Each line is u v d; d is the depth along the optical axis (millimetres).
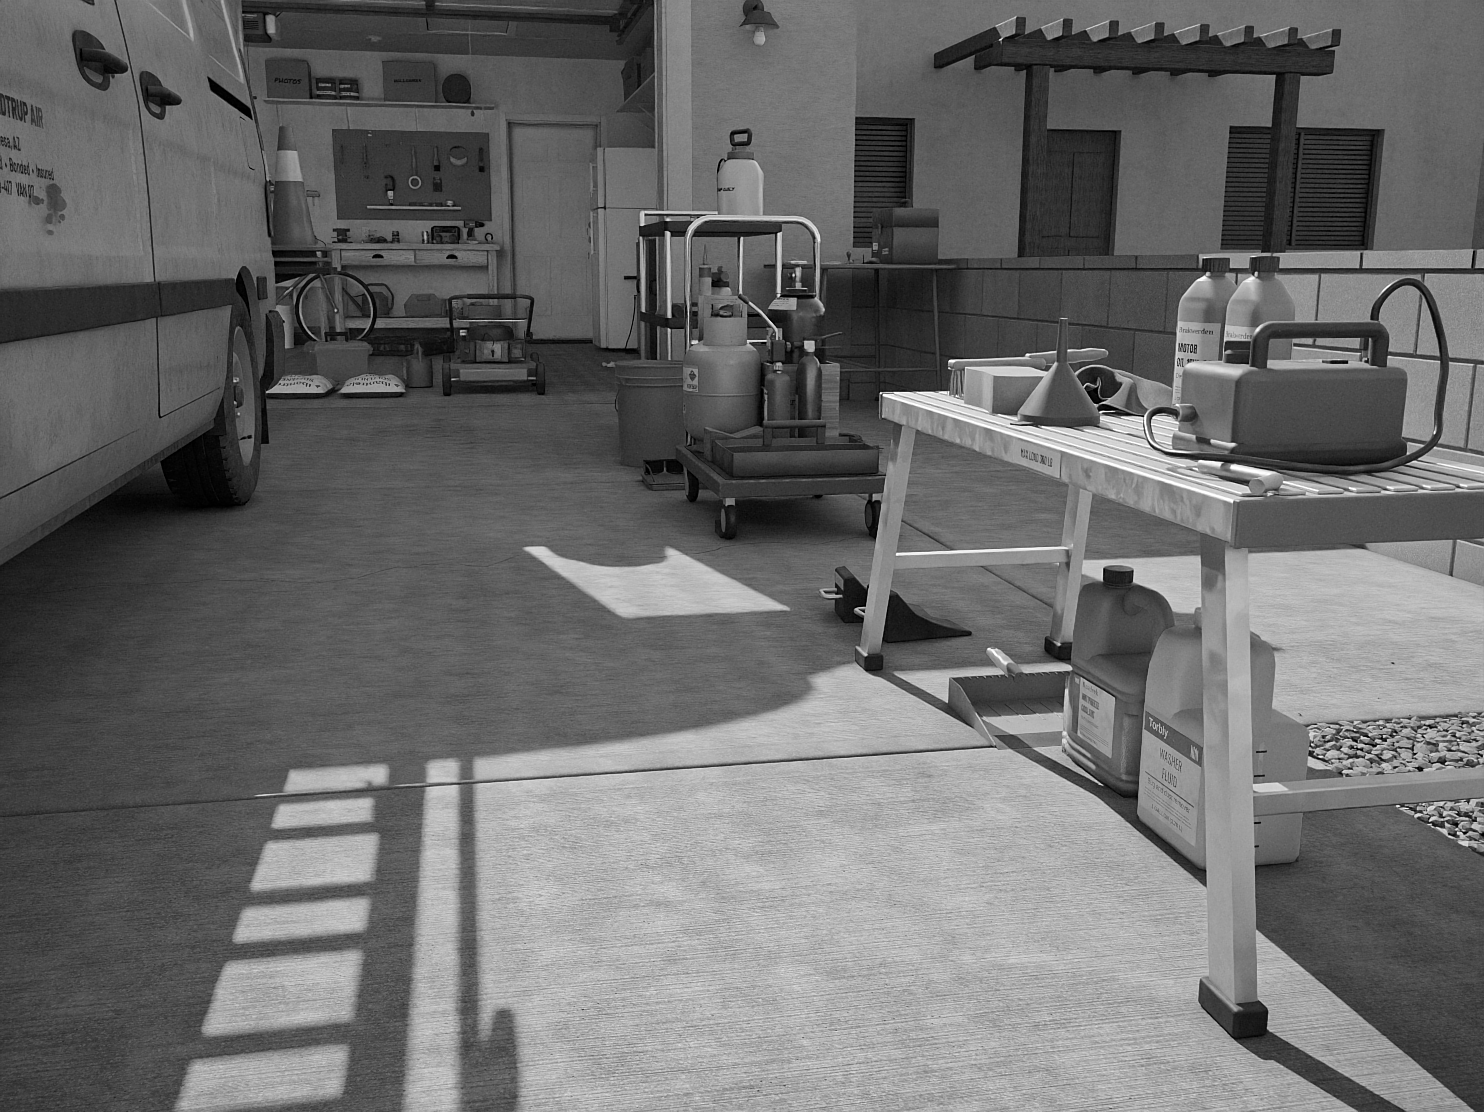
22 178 1991
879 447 5444
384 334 12812
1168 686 1675
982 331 6026
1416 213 14682
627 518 3889
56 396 2122
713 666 2450
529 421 6317
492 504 4110
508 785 1885
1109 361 4854
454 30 11143
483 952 1427
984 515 3955
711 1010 1317
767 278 7201
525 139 12862
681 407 4866
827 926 1485
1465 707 2237
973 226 13738
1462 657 2525
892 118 13442
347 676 2384
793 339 3958
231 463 3838
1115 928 1484
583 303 13276
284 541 3548
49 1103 1170
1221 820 1300
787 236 7178
